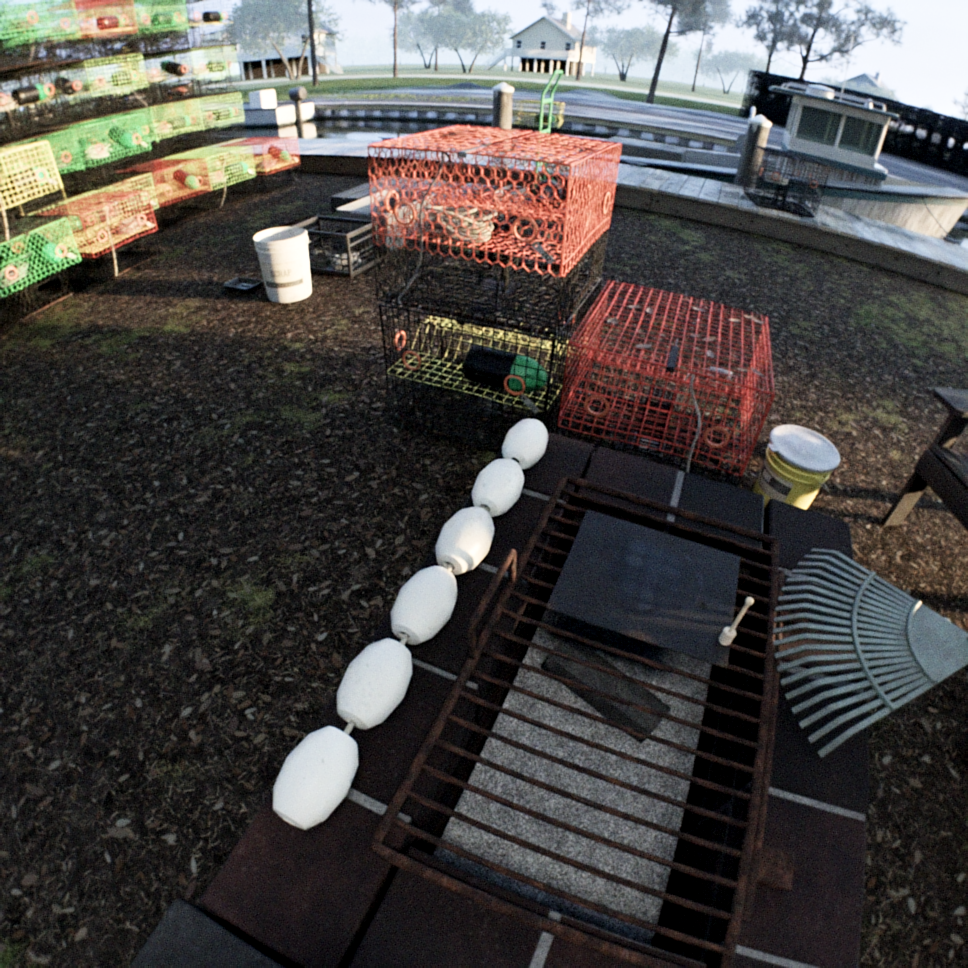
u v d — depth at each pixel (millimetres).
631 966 516
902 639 735
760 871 578
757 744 698
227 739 1174
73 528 1641
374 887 577
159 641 1355
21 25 2553
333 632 1415
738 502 1105
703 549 968
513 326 1641
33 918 821
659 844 872
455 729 737
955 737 1177
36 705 1175
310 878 579
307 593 1505
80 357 2529
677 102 22681
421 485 1850
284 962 536
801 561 987
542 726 722
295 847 605
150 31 4036
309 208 4638
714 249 4111
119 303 3051
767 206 4589
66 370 2430
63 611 1396
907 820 1033
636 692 1046
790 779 677
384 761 698
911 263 4184
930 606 1506
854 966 490
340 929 538
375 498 1803
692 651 808
